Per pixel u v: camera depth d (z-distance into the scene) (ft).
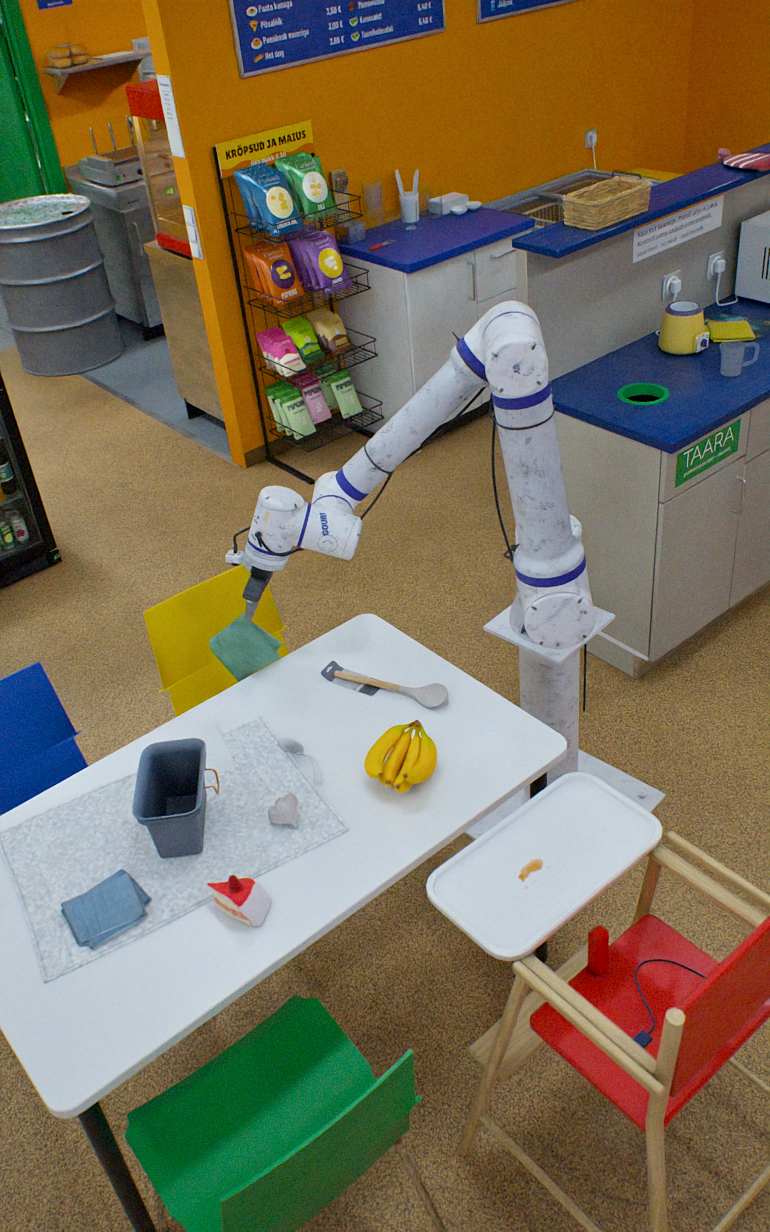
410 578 13.489
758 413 10.520
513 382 6.694
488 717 7.642
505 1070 6.902
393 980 8.715
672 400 10.354
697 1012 5.205
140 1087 8.155
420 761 7.076
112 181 19.687
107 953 6.270
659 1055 5.225
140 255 20.159
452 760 7.318
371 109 15.276
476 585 13.223
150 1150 6.226
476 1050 7.035
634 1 17.736
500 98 16.718
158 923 6.402
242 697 8.089
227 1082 6.554
